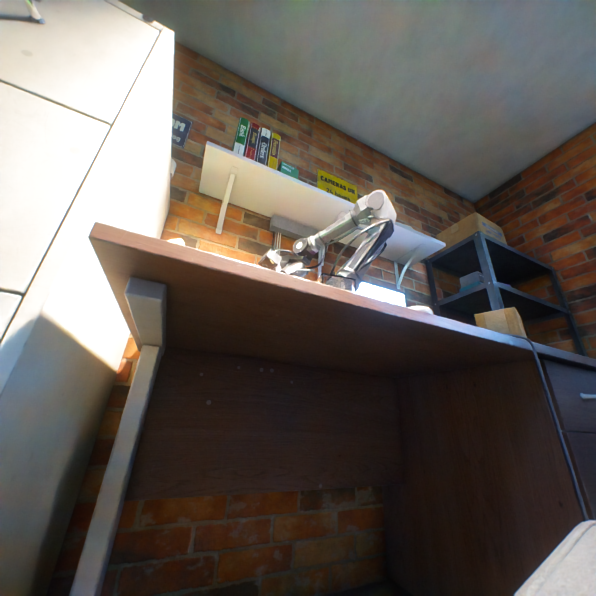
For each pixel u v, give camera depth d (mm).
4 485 331
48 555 576
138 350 868
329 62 1533
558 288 1718
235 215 1249
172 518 781
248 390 840
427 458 910
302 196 1194
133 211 605
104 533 501
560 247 1781
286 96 1707
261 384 864
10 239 333
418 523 890
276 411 855
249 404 827
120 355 827
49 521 530
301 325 547
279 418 852
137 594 699
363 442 951
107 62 487
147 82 511
